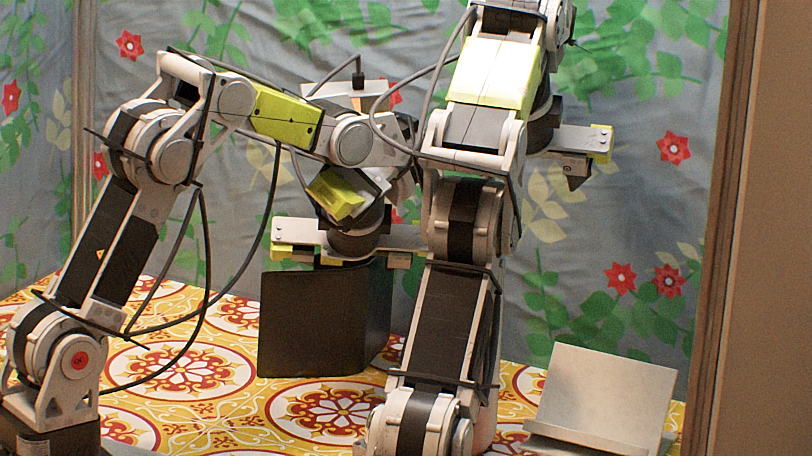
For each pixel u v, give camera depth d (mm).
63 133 2360
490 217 1753
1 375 1875
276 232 2095
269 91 1889
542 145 1964
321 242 2093
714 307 1442
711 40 2030
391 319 2283
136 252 1846
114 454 1950
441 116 1758
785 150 1493
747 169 1402
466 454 1711
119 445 1969
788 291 1598
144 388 2117
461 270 1766
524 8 1830
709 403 1465
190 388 2123
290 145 2056
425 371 1735
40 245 2362
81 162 2381
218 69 2287
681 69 2052
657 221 2111
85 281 1846
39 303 1853
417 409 1695
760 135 1413
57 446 1847
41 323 1827
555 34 1833
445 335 1745
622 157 2108
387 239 2099
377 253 2106
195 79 1835
